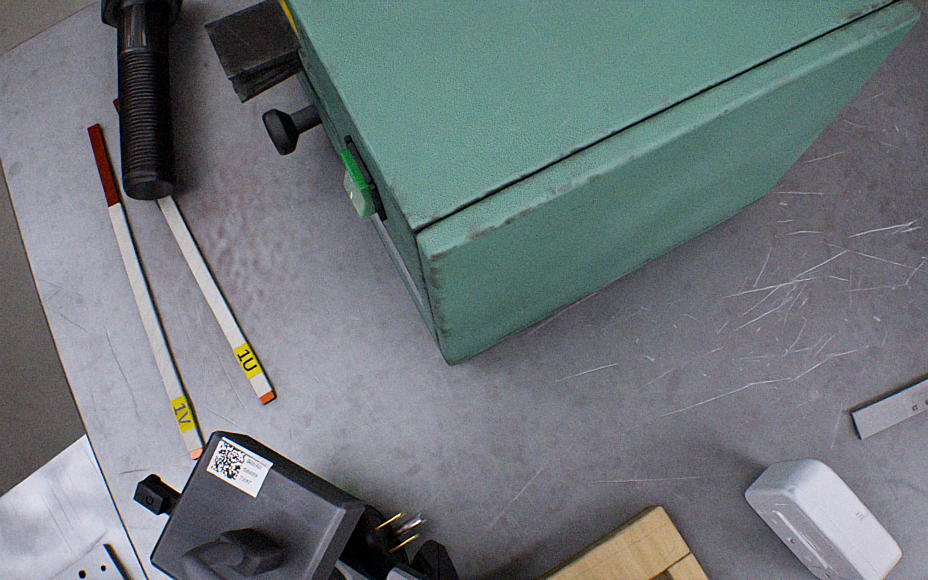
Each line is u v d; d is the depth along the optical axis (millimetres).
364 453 395
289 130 394
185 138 446
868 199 436
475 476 392
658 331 413
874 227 431
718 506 387
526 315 368
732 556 379
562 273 322
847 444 395
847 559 313
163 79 427
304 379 406
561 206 233
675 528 363
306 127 401
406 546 381
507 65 234
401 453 395
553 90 231
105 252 426
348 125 250
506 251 248
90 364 407
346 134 278
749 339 412
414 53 235
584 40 236
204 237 428
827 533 316
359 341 412
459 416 401
